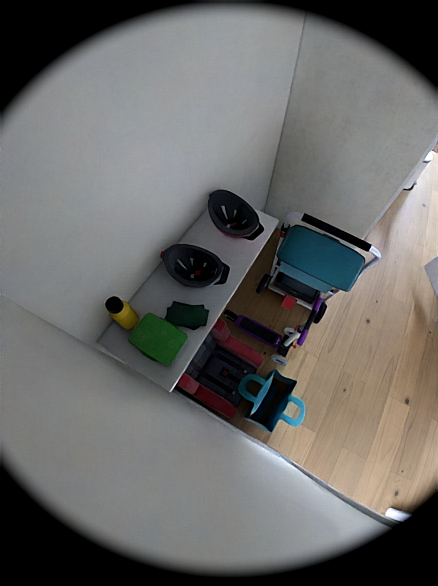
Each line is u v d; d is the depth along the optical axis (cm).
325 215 193.2
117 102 48.6
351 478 147.0
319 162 160.9
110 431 18.1
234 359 164.3
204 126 81.4
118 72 44.5
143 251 86.5
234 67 77.5
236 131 103.4
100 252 67.7
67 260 58.4
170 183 81.2
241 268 100.9
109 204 62.1
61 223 51.9
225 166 111.3
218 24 59.0
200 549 9.3
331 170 160.9
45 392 16.6
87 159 49.8
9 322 28.8
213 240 106.4
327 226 101.0
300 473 94.3
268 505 23.0
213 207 102.7
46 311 59.3
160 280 97.1
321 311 180.1
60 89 36.7
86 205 55.8
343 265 106.4
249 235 108.4
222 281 89.9
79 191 52.1
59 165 44.8
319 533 20.7
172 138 70.6
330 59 109.7
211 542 10.5
